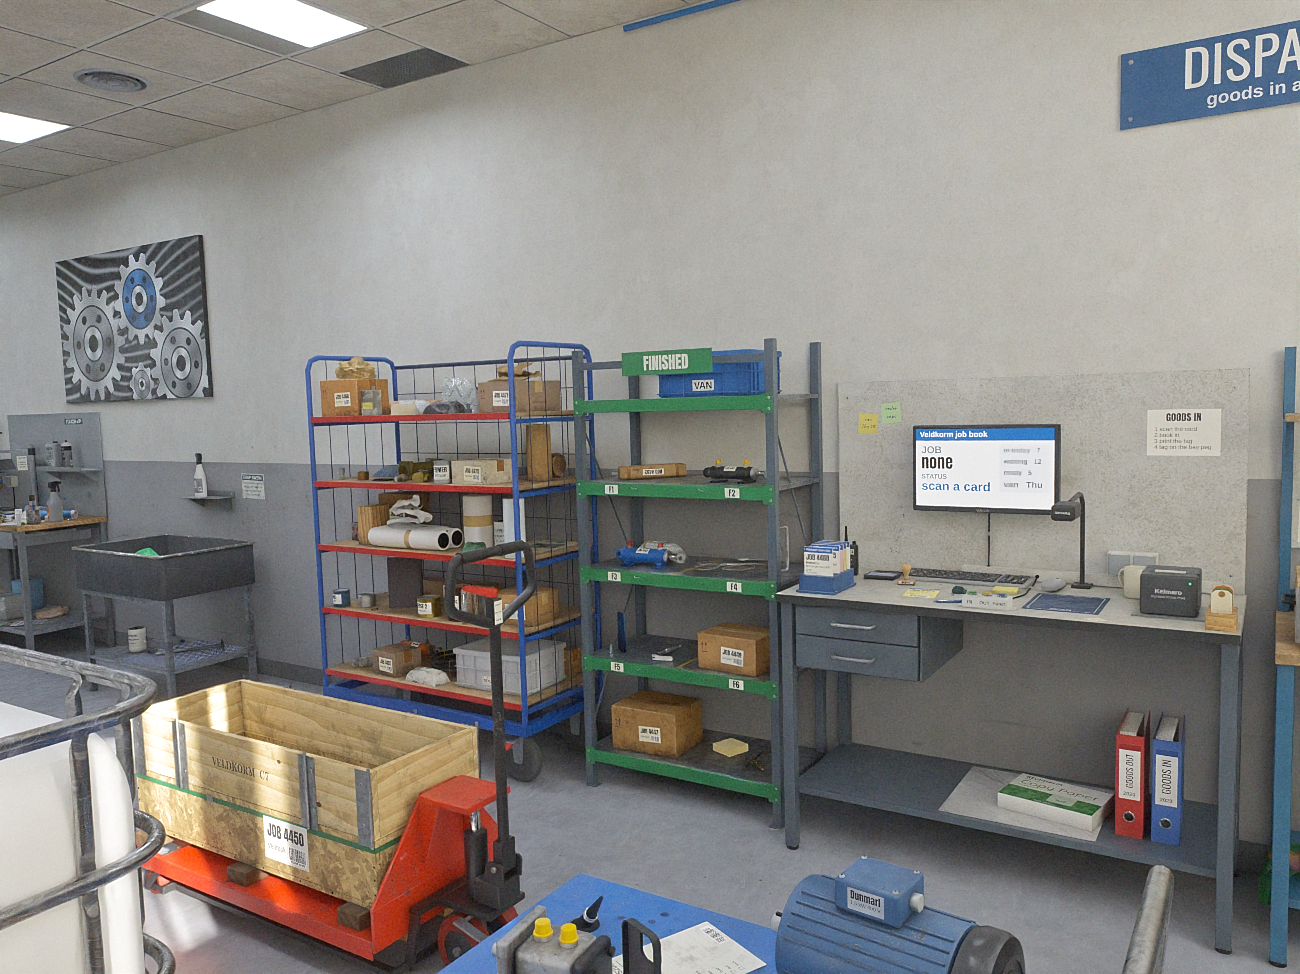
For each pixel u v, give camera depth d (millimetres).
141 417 6430
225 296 5843
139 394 6365
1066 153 3321
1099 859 3327
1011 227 3436
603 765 4317
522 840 3600
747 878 3267
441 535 4354
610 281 4359
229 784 3029
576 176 4407
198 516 6186
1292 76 2957
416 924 2711
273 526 5791
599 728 4611
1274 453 3077
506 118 4591
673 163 4136
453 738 2937
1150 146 3185
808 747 4016
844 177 3743
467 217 4773
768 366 3489
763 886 3211
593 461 4398
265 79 4776
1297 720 3107
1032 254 3407
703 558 4154
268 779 2920
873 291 3722
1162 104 3146
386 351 5155
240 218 5703
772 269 3936
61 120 5340
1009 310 3464
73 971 1374
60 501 6557
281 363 5621
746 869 3329
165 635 5247
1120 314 3276
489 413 3990
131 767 1558
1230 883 2730
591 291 4419
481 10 4016
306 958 2868
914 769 3593
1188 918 2944
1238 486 3110
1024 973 1220
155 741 3233
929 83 3543
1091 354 3334
